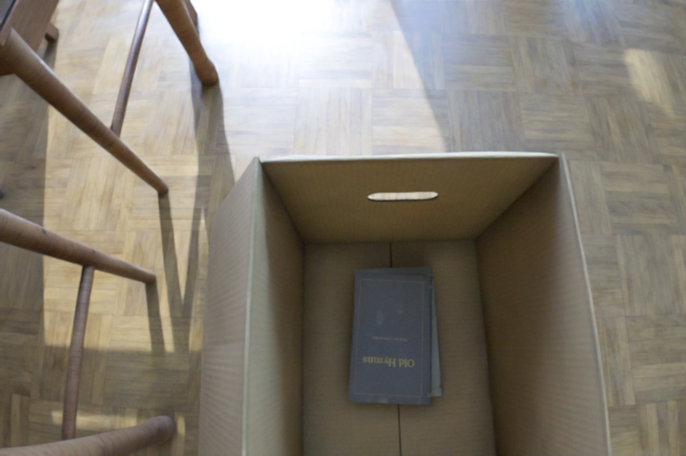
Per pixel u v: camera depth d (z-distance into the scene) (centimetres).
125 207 72.1
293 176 42.5
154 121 77.7
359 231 63.7
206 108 78.7
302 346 64.0
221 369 39.1
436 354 62.2
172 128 77.3
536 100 81.0
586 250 71.5
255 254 36.3
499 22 87.2
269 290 41.5
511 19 87.6
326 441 60.9
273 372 41.8
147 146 76.0
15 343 64.0
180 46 83.5
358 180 44.1
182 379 63.5
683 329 67.4
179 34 65.9
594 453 33.4
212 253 50.7
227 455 33.8
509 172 43.4
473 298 68.0
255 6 87.1
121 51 83.1
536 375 46.5
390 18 86.6
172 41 83.9
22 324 65.0
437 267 69.5
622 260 71.1
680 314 68.2
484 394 63.4
